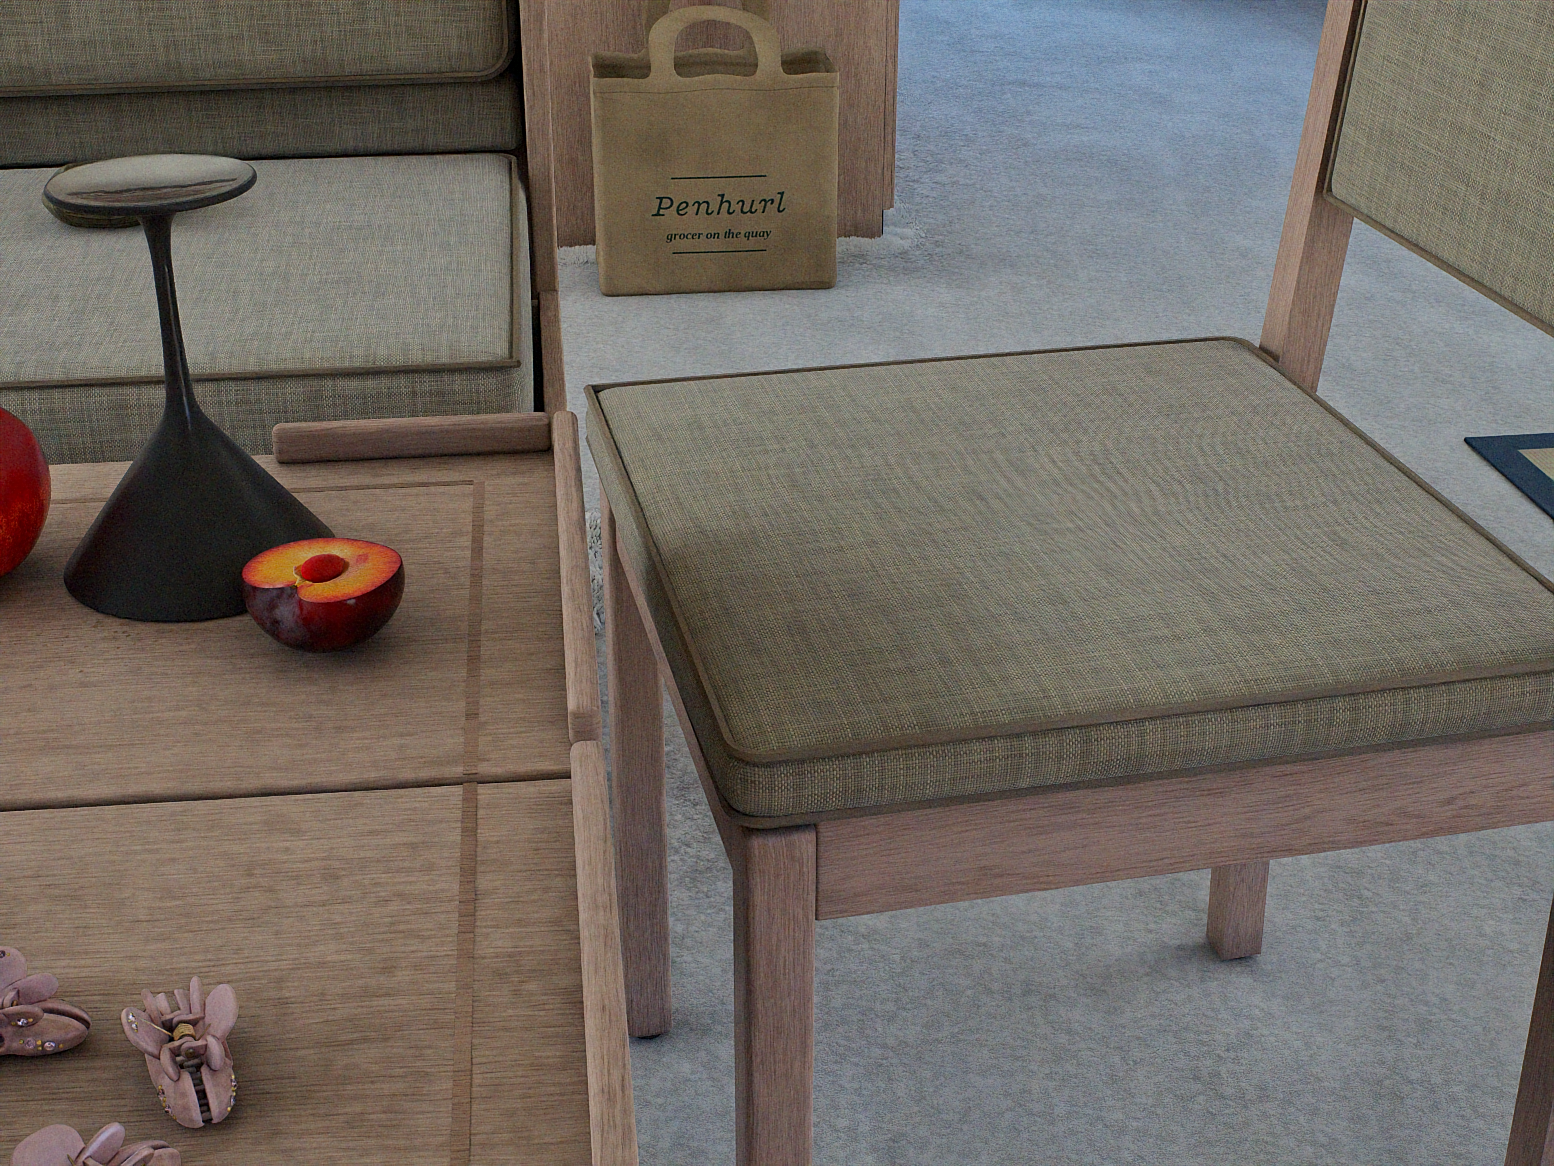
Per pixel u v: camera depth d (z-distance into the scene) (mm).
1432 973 1471
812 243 2819
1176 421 1159
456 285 1463
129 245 1530
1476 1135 1318
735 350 2629
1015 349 2635
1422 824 948
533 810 704
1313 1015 1429
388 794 713
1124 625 931
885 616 942
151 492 836
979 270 2928
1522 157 1020
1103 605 949
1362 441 1140
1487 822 956
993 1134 1320
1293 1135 1319
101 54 1736
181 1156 550
